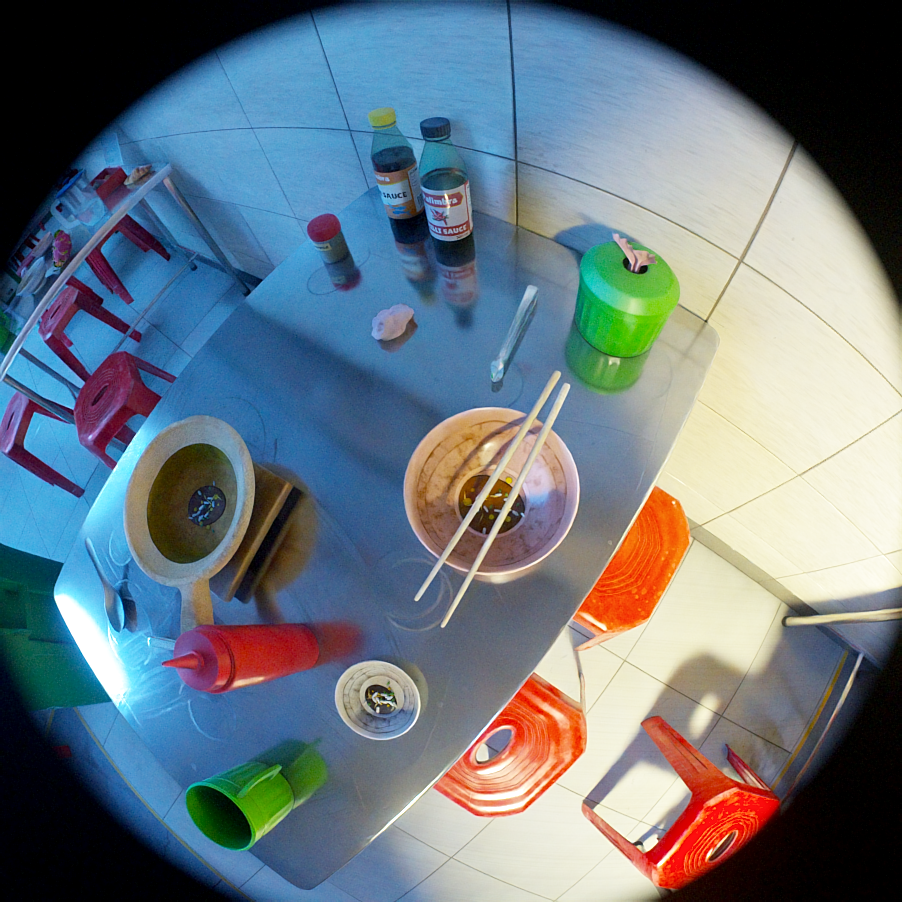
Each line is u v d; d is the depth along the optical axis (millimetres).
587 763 926
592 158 375
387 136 507
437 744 357
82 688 841
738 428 610
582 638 1046
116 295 1801
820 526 607
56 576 898
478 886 812
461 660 382
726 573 1037
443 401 466
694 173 307
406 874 848
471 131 430
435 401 467
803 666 890
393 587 411
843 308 290
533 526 397
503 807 560
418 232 558
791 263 308
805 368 404
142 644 417
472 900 790
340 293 536
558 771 572
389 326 477
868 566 545
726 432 640
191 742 373
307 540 436
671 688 962
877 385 313
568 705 614
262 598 421
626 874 757
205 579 351
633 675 992
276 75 437
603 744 939
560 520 369
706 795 524
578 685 1006
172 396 524
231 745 370
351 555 426
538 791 563
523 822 885
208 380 522
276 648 315
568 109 326
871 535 489
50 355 1785
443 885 823
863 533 509
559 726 601
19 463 1188
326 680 388
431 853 873
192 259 1443
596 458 427
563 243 538
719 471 748
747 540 874
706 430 678
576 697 996
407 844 891
